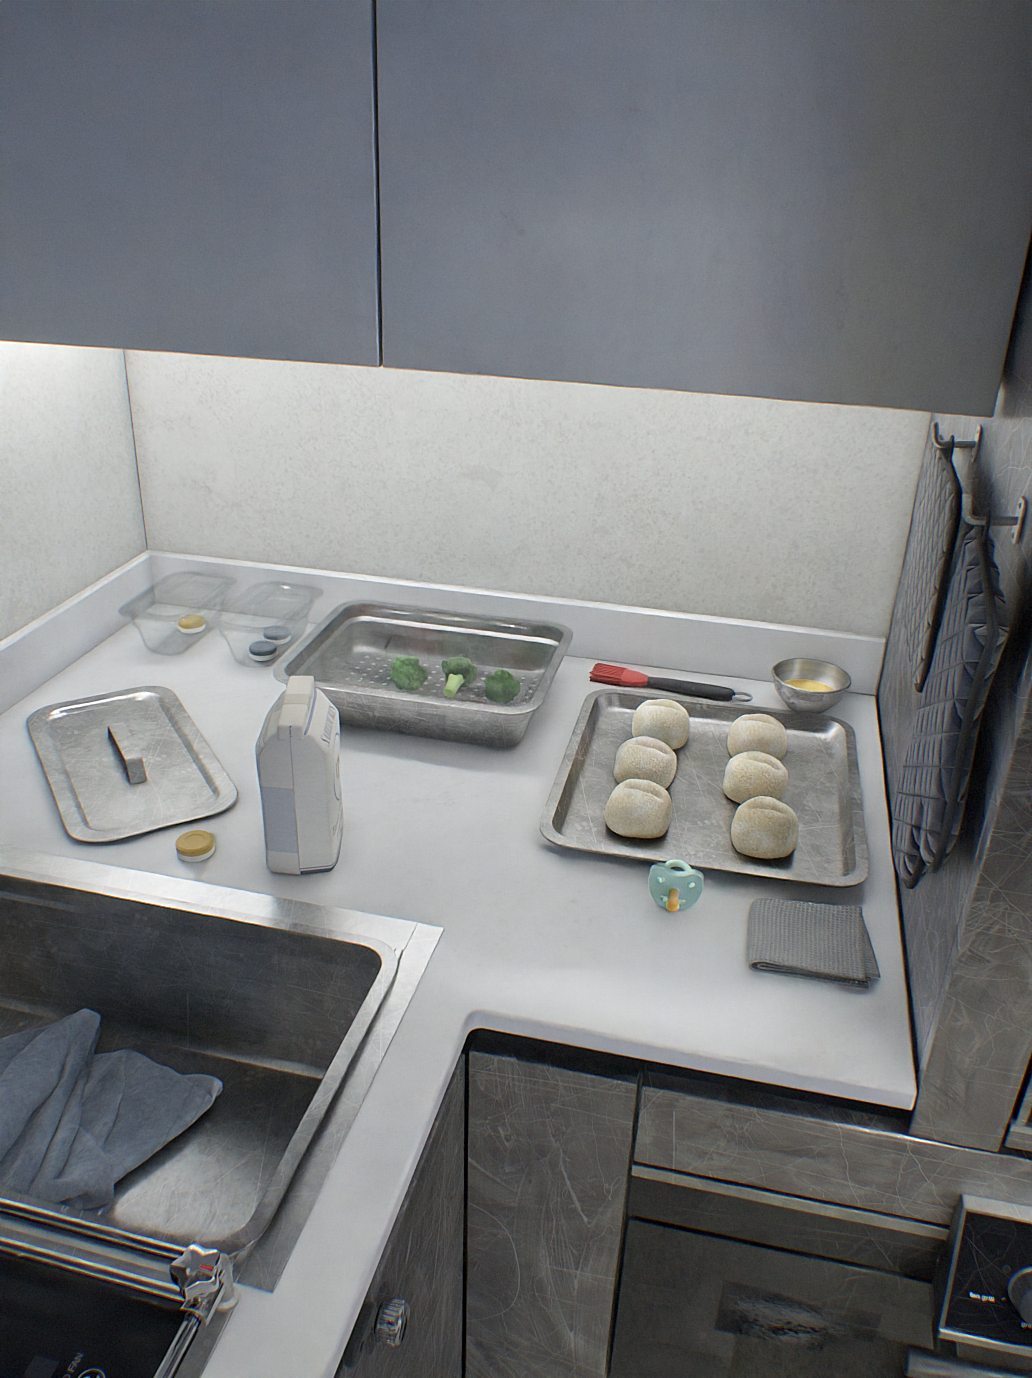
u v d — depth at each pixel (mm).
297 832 1033
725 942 990
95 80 935
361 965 963
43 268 1022
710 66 824
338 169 921
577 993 926
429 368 977
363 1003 892
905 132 812
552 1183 984
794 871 1088
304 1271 690
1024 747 704
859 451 1326
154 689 1381
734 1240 964
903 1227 907
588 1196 980
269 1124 963
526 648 1465
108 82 933
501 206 903
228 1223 873
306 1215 725
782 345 899
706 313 902
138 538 1597
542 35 841
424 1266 886
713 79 827
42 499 1370
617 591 1478
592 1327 1060
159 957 1012
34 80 947
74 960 1038
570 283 917
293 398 1468
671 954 974
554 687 1435
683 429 1364
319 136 913
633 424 1376
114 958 1025
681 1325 1028
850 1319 971
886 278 858
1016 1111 841
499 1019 904
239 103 916
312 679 1068
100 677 1422
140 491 1594
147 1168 917
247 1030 1016
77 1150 904
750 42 811
